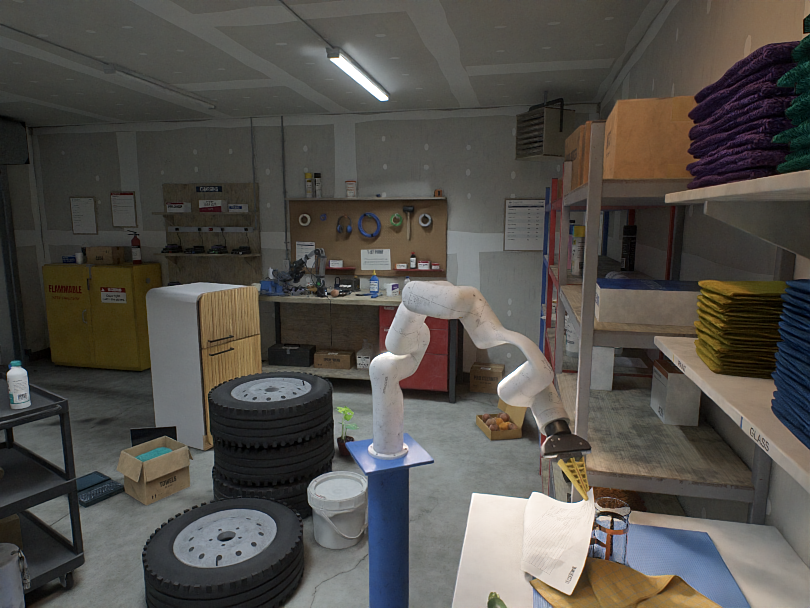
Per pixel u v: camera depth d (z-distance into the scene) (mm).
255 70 3590
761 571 1094
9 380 2132
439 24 2734
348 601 2229
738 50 1583
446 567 2446
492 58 3316
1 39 2969
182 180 5535
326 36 2917
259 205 5392
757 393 837
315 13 2587
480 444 3776
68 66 3498
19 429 4037
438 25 2748
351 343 5357
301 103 4623
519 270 4931
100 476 3235
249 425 2628
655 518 1286
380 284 5244
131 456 3005
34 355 5978
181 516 2463
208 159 5435
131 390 4952
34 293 5955
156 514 2882
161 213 5401
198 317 3518
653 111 1306
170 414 3779
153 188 5623
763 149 806
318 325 5404
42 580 2159
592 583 1029
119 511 2911
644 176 1334
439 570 2426
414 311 1395
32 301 5934
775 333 904
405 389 4987
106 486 3125
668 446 1529
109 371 5564
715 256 1713
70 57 3302
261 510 2539
